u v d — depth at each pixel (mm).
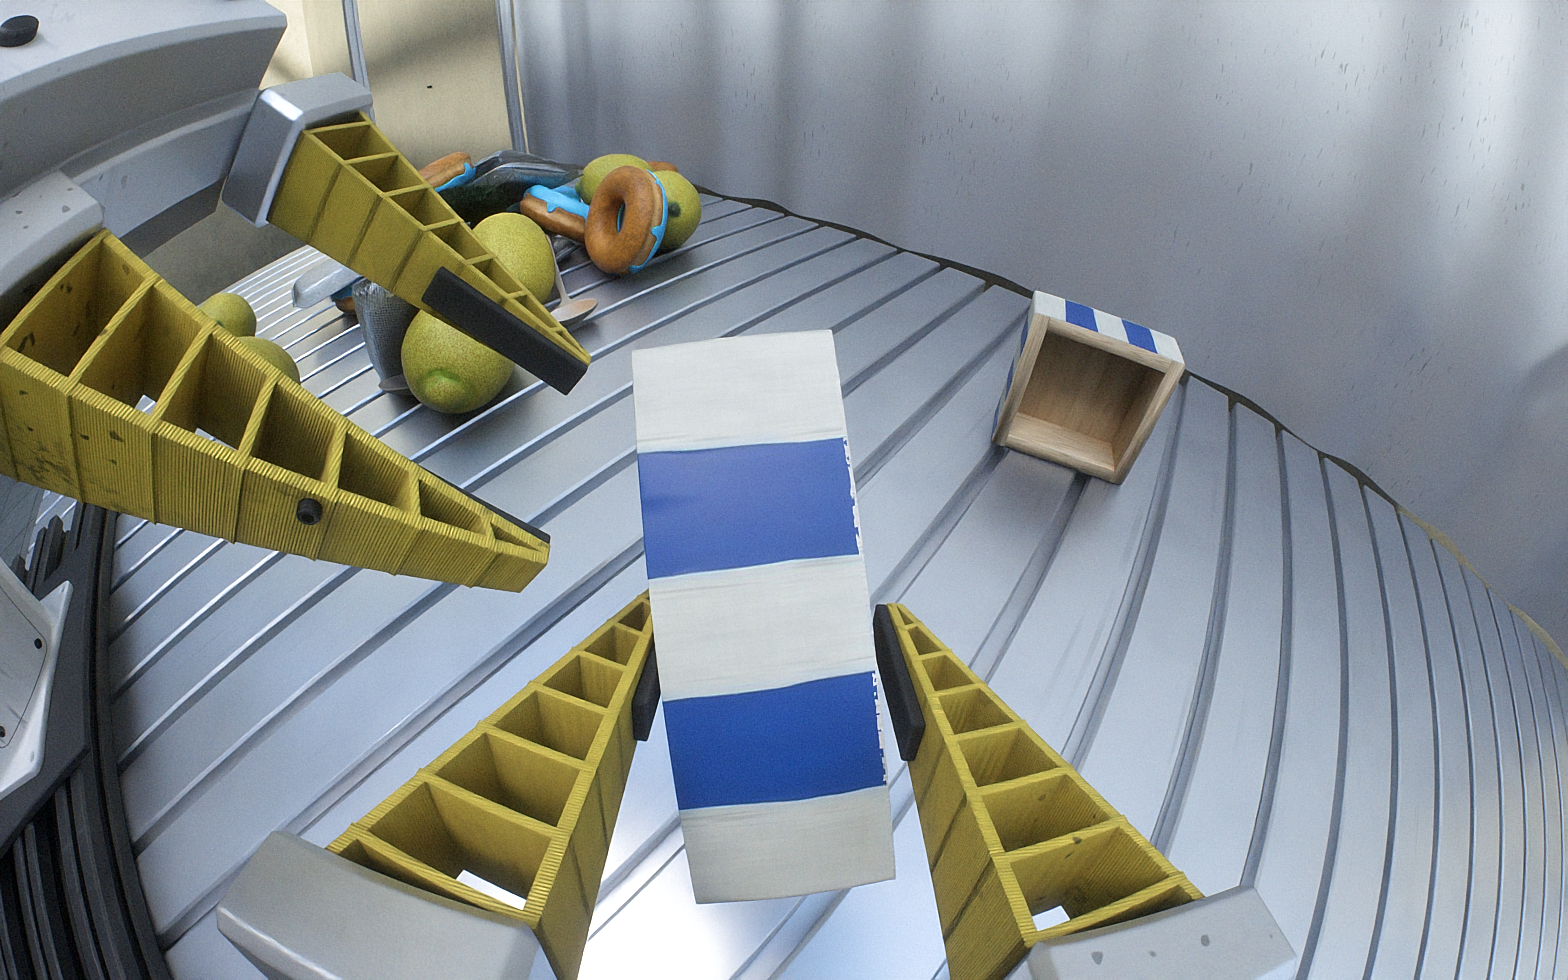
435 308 78
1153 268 366
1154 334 241
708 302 420
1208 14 221
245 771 140
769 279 445
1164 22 250
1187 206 320
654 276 445
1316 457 321
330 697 172
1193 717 193
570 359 91
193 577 199
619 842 152
